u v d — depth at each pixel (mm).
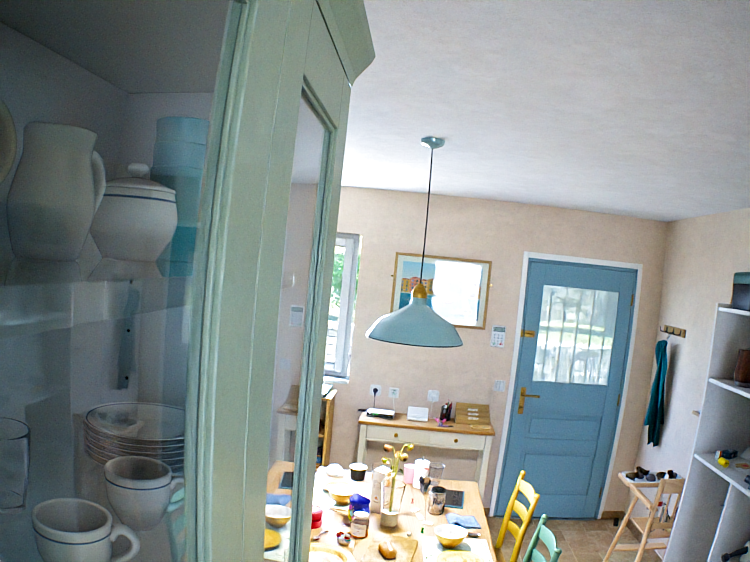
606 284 4357
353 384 4549
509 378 4441
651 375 4324
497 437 4457
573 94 1610
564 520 4380
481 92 1737
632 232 4328
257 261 380
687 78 1276
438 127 2280
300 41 423
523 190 3727
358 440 4555
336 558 2173
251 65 316
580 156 2453
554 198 3911
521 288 4408
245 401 379
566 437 4420
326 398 4240
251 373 389
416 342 2351
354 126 2413
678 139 1869
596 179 2953
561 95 1641
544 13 1095
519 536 2636
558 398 4408
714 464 2391
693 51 1103
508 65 1457
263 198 378
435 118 2140
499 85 1641
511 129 2159
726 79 1208
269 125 371
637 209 3855
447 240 4463
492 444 4461
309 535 728
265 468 450
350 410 4555
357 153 3049
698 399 3417
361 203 4515
